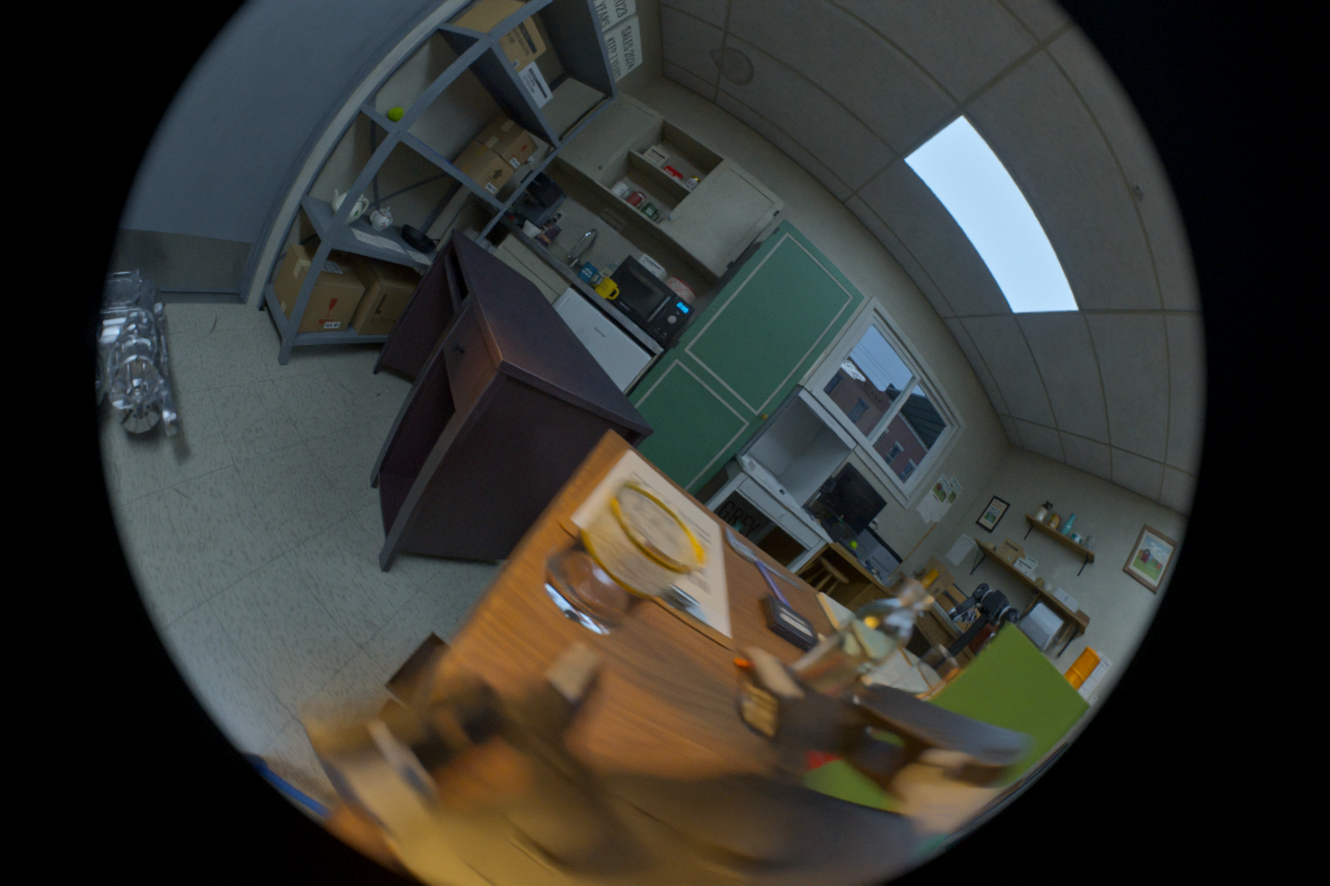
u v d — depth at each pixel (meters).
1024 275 1.082
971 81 0.576
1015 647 0.094
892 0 0.507
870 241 2.179
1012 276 1.181
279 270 0.849
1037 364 1.361
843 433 1.817
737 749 0.162
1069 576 0.835
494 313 0.765
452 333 0.805
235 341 0.621
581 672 0.084
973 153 0.878
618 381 1.767
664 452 1.909
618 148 1.925
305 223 0.854
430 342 1.421
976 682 0.102
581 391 0.786
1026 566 1.213
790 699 0.061
